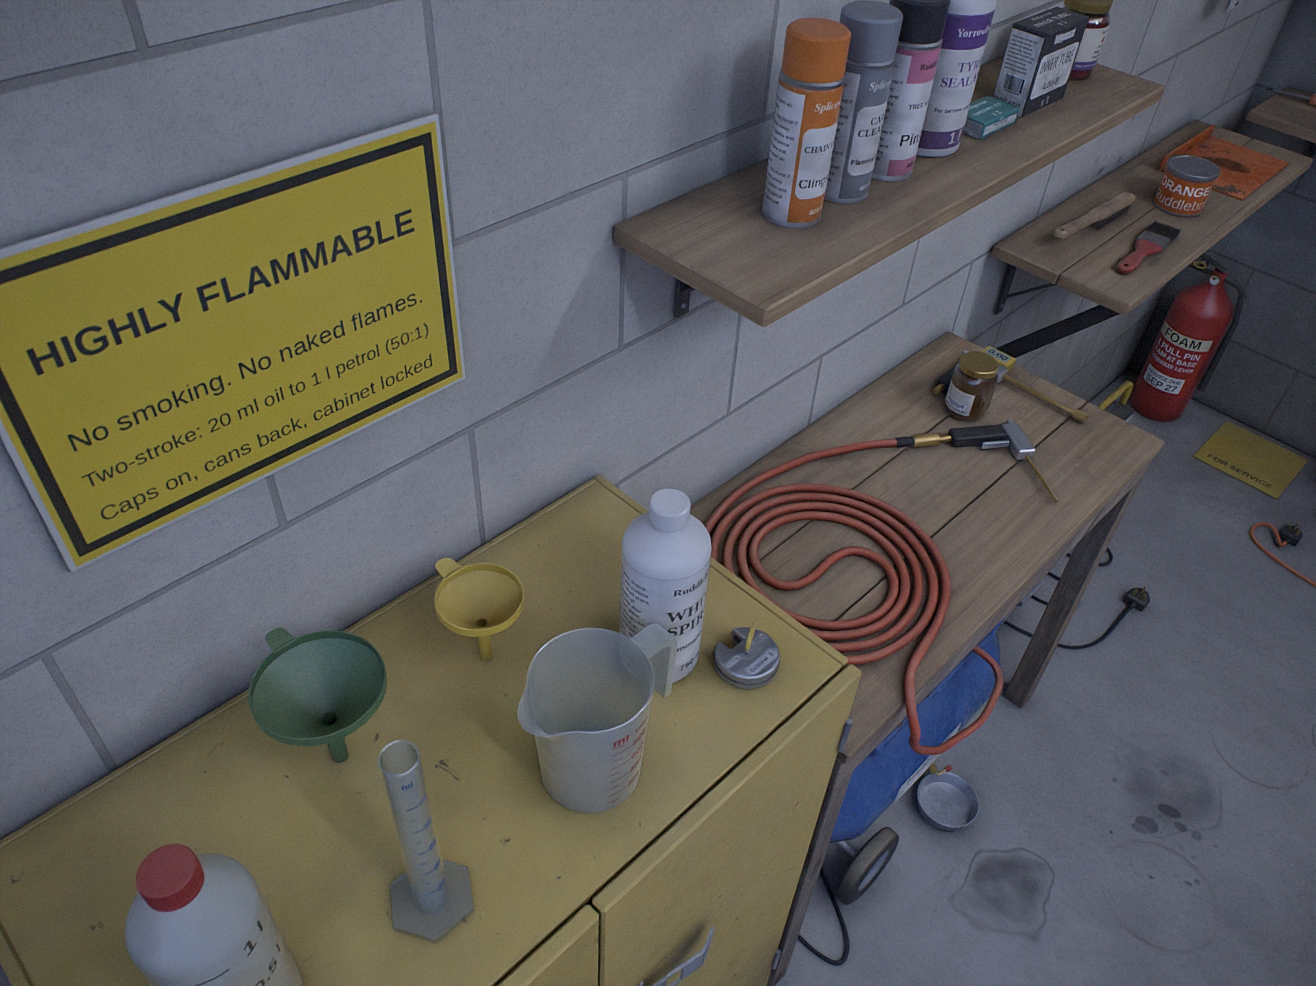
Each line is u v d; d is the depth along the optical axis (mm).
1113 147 2085
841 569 1474
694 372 1371
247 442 886
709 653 1112
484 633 999
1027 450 1660
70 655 879
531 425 1176
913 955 1824
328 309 874
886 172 1194
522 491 1230
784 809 1171
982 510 1580
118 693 939
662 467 1441
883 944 1836
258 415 879
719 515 1529
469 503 1168
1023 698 2206
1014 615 2427
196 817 943
